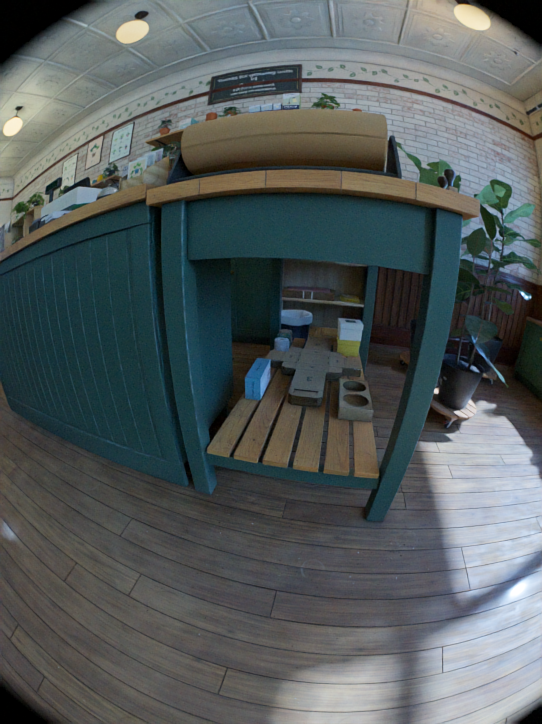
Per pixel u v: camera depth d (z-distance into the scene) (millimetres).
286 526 732
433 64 884
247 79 1426
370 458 726
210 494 827
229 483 885
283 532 711
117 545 583
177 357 625
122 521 667
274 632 421
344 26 684
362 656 344
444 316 464
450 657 273
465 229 1742
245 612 472
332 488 878
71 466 834
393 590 508
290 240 486
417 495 821
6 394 1030
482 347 992
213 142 411
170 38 719
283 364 1229
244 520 745
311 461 718
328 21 647
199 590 512
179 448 801
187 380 647
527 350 1609
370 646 367
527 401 1427
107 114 1651
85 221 515
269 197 455
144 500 765
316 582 556
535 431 1090
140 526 667
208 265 850
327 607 485
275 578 567
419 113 1333
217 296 965
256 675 308
